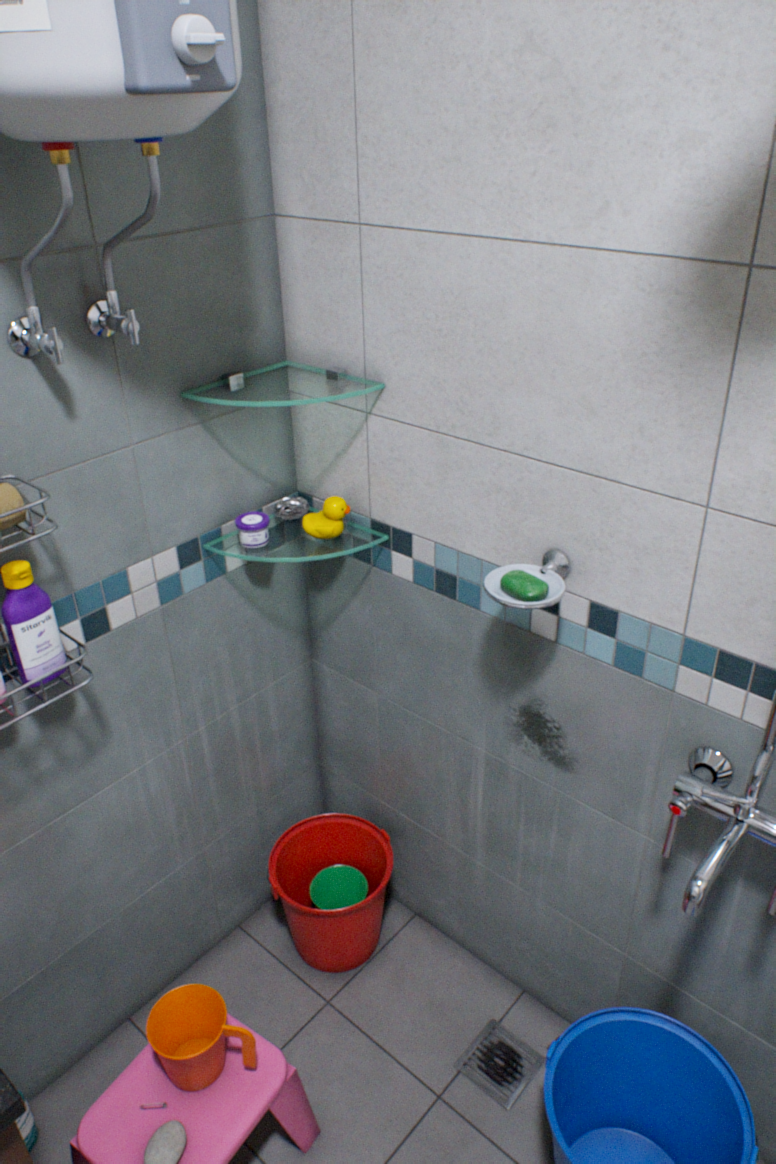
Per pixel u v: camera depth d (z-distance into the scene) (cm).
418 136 118.7
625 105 98.9
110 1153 135.8
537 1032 176.0
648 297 106.0
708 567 115.0
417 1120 161.8
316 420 156.2
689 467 111.2
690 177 97.3
